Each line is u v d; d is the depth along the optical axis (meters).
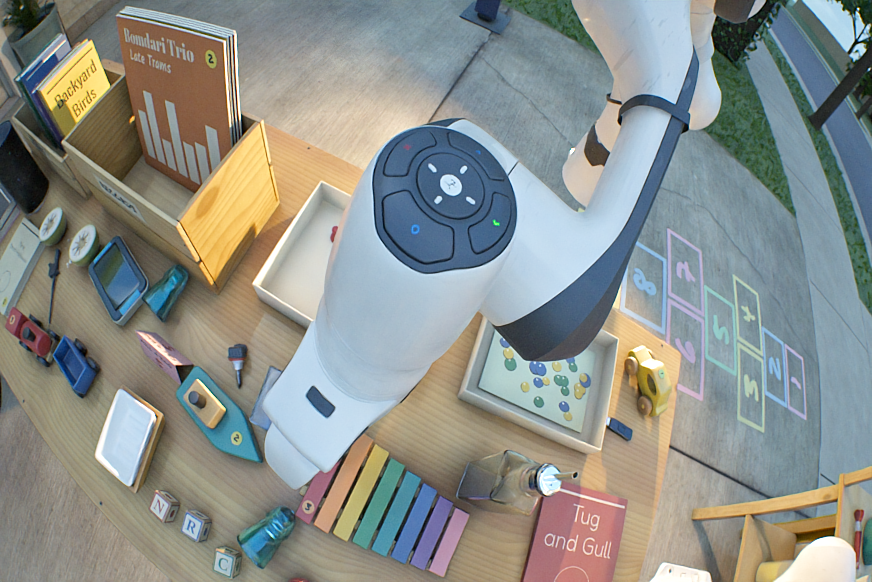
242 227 0.590
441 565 0.488
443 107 1.933
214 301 0.591
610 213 0.239
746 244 2.101
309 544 0.484
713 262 1.933
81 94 0.512
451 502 0.527
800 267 2.229
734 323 1.790
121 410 0.456
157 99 0.510
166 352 0.504
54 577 0.743
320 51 1.971
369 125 1.790
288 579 0.457
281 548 0.473
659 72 0.212
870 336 2.298
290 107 1.758
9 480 0.805
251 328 0.588
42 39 1.290
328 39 2.029
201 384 0.488
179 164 0.606
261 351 0.578
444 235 0.156
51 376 0.462
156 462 0.472
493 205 0.167
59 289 0.523
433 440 0.578
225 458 0.504
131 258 0.553
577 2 0.245
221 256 0.560
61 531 0.831
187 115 0.511
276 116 1.720
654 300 1.716
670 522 1.304
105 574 0.837
